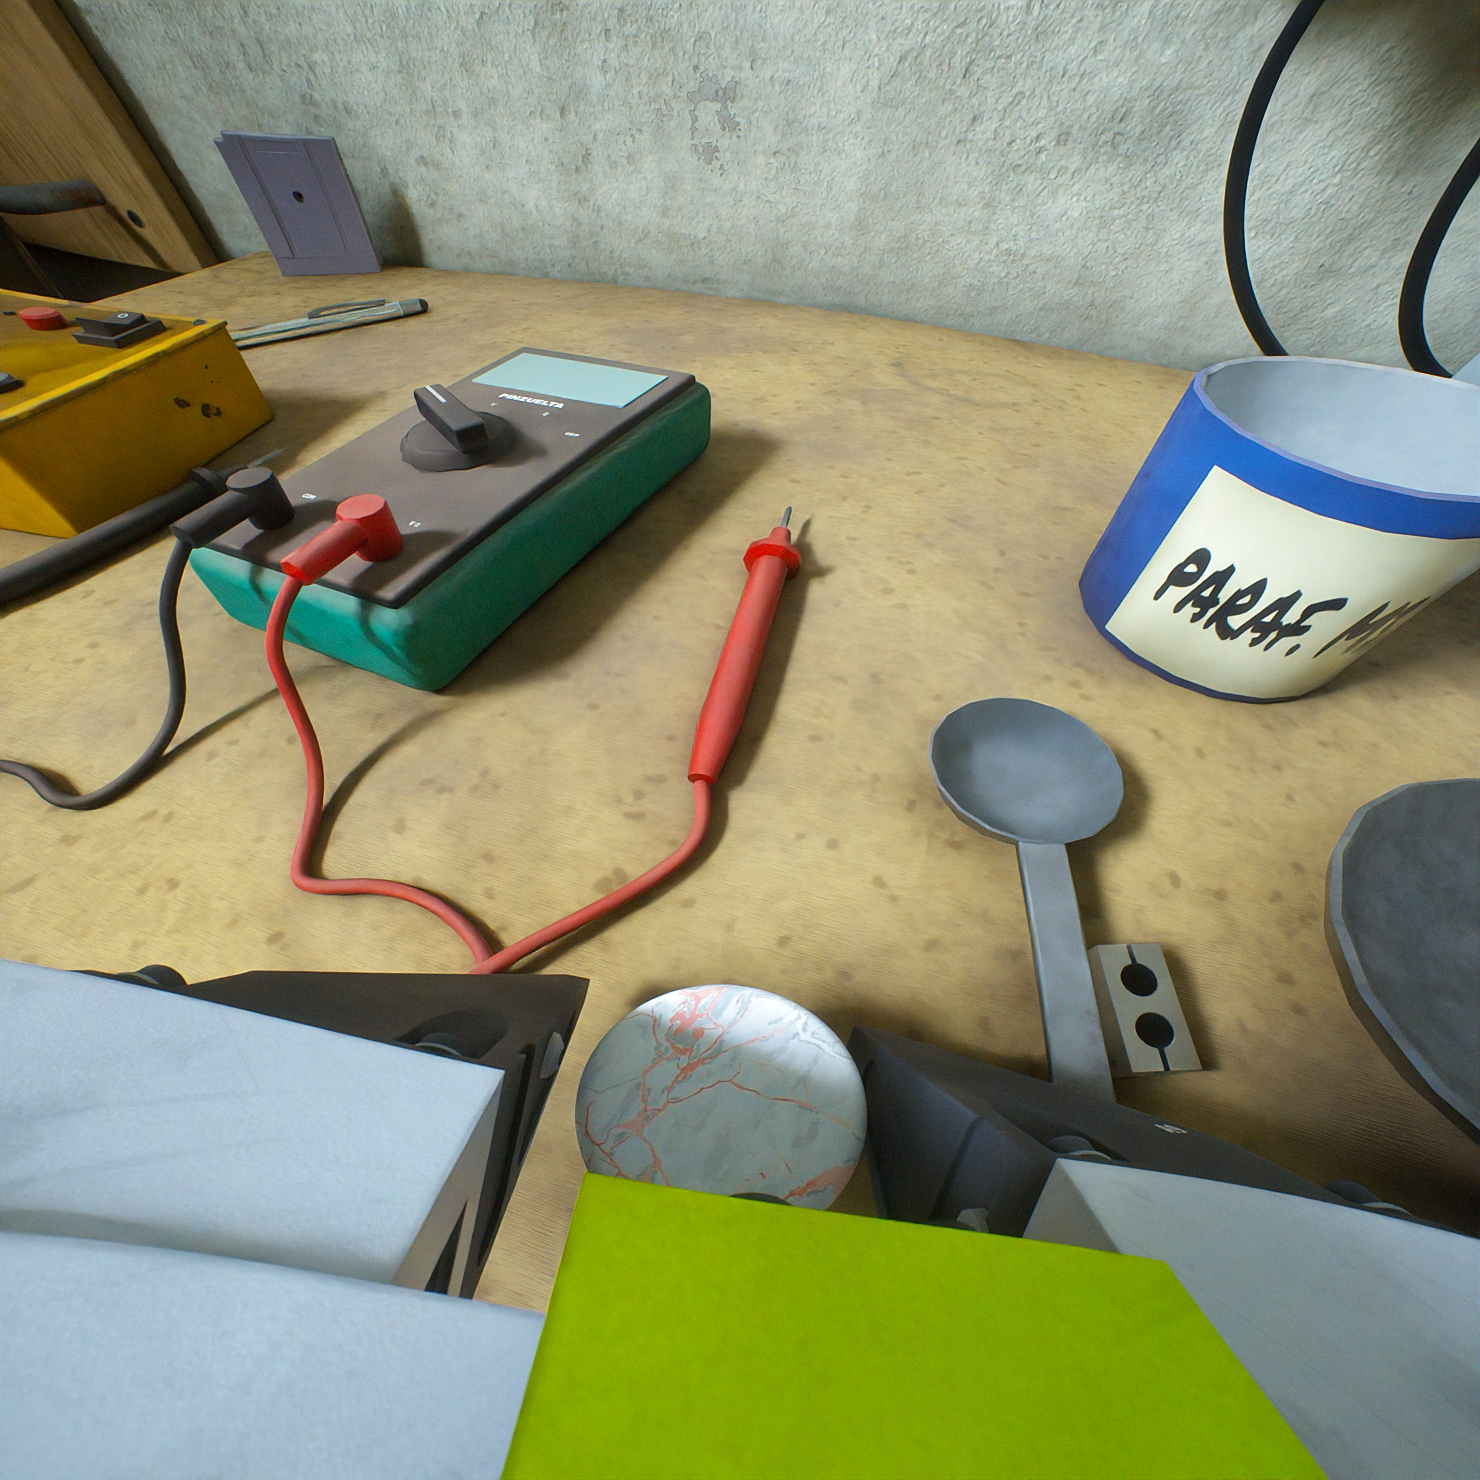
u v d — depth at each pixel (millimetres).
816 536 214
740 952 131
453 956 129
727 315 341
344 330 326
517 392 207
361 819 147
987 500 232
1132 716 171
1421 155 251
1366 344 295
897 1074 91
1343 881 118
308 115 348
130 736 159
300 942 129
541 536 174
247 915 131
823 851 145
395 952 128
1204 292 297
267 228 360
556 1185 104
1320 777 161
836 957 131
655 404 204
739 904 137
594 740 162
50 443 189
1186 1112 113
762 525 217
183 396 223
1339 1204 58
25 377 196
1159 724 170
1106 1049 116
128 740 158
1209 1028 122
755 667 169
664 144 311
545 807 150
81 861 137
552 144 325
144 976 57
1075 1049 109
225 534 158
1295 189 264
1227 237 243
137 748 157
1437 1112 114
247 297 358
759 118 293
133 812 145
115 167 390
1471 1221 105
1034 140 272
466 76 313
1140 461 257
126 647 179
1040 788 155
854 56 268
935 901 139
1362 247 272
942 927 135
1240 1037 121
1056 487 240
